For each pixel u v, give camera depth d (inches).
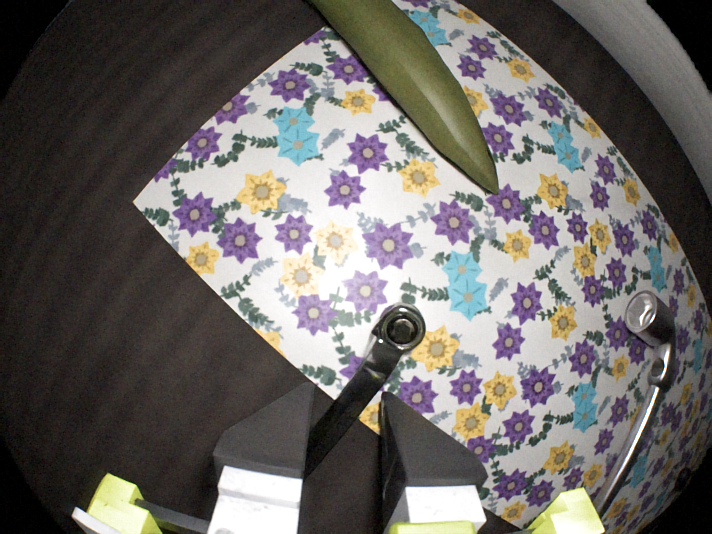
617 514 6.41
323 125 6.49
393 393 6.18
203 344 5.98
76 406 5.52
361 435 6.10
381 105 6.64
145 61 6.31
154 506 3.02
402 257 6.41
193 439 5.78
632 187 7.18
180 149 6.20
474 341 6.40
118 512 2.59
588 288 6.76
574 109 7.18
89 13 6.26
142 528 2.55
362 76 6.67
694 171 7.79
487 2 7.32
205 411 5.86
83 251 5.85
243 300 6.08
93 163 6.01
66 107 6.02
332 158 6.45
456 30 7.04
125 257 5.95
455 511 3.13
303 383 5.61
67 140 5.97
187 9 6.52
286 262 6.21
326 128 6.49
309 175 6.38
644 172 7.34
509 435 6.31
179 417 5.79
